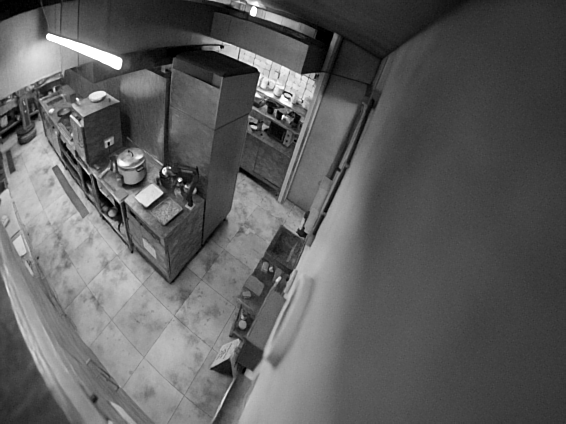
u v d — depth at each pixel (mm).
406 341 145
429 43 390
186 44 2149
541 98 63
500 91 113
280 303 1276
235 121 2485
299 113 3848
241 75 2120
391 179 373
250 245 3575
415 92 402
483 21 148
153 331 2189
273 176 4466
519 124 86
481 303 87
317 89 3248
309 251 1556
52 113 2571
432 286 144
